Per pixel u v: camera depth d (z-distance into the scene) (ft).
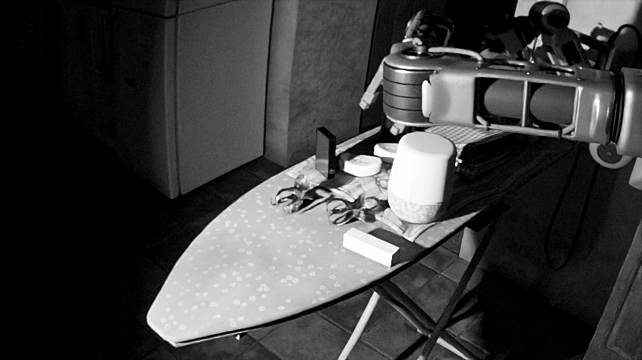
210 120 7.810
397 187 3.510
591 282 7.492
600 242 7.130
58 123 9.442
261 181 8.899
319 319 6.991
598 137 2.168
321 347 6.681
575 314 7.875
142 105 7.217
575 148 5.150
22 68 9.391
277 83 8.441
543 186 7.140
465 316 7.526
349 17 8.551
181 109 7.195
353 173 3.958
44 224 7.192
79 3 6.972
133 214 7.746
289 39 7.876
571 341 7.568
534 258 7.754
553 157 4.767
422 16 2.957
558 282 7.754
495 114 2.253
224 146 8.360
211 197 8.370
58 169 8.271
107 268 6.840
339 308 7.193
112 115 8.858
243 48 7.576
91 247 7.058
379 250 3.307
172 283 2.913
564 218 7.223
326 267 3.245
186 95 7.137
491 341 7.292
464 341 7.211
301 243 3.355
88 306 6.297
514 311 7.776
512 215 7.586
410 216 3.597
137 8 6.258
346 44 8.888
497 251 8.003
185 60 6.765
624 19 5.539
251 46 7.690
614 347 5.432
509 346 7.290
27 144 8.727
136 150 7.862
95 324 6.129
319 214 3.592
